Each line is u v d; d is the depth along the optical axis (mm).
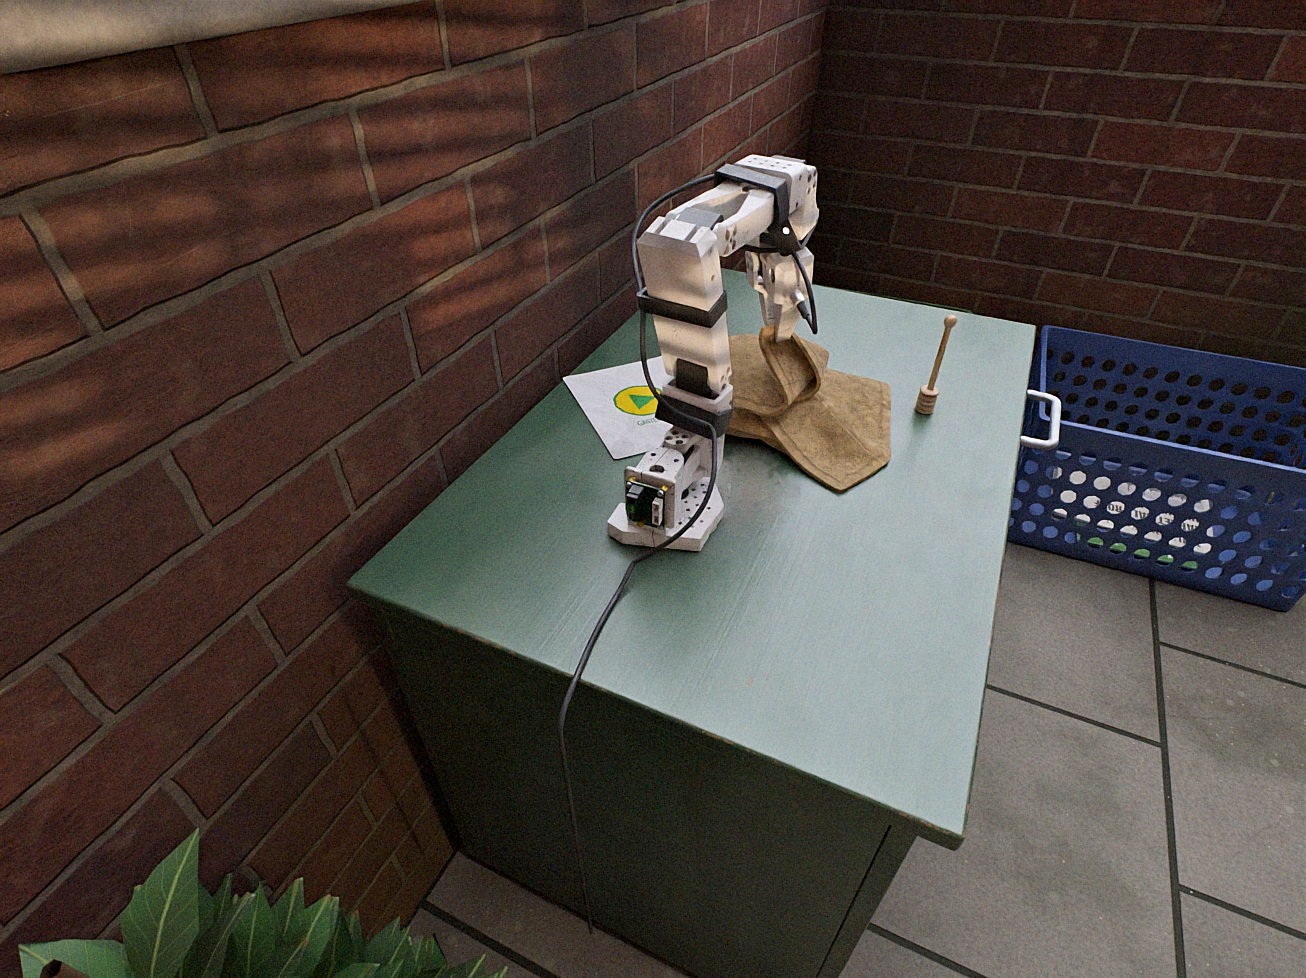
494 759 711
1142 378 1502
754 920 671
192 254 428
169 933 251
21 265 353
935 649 530
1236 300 1447
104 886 497
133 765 491
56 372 381
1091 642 1256
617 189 879
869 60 1471
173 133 400
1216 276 1437
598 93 780
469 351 701
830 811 497
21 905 446
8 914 440
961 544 614
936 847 990
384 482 643
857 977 872
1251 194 1338
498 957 890
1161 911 928
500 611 559
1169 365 1467
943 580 582
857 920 580
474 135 621
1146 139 1356
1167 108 1316
